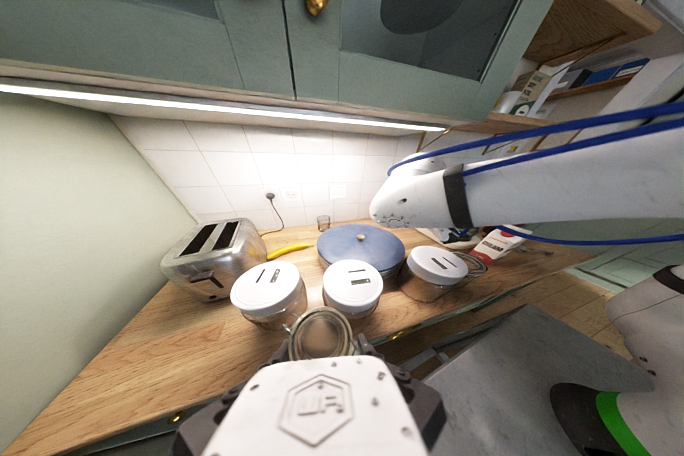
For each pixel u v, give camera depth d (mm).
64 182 277
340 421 66
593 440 196
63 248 262
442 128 380
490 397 246
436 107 289
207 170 492
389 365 122
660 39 698
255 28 173
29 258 229
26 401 207
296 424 66
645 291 225
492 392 252
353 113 299
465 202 138
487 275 465
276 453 55
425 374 754
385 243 486
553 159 108
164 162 448
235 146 471
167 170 462
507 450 202
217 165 490
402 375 110
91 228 301
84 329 269
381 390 82
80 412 206
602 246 1239
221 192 548
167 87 198
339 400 77
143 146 413
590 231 1280
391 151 632
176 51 168
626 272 1163
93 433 191
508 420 225
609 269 1224
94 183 318
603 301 1171
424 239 661
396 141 609
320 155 561
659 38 693
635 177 86
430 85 261
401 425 65
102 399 217
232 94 217
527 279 453
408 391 102
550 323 360
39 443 183
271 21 173
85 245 289
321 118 302
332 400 76
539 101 673
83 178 303
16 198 227
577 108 1519
